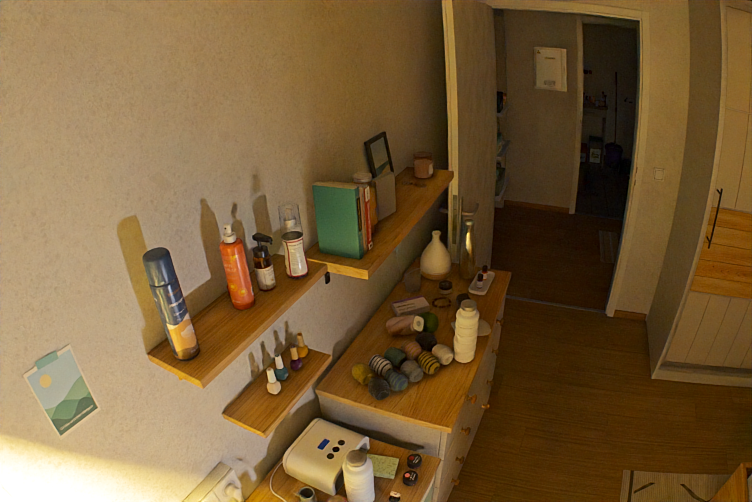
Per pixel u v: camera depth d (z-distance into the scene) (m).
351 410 1.282
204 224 0.857
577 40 3.508
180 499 0.834
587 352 2.399
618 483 1.499
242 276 0.834
